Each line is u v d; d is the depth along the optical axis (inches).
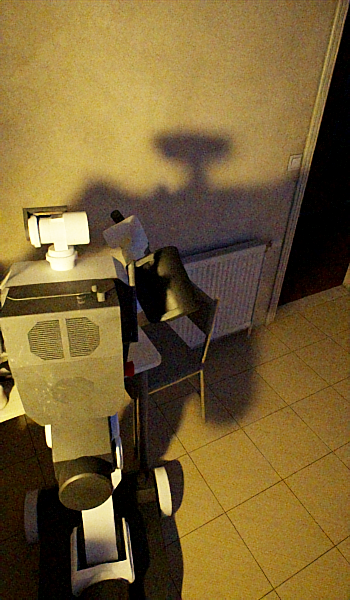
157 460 78.08
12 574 61.57
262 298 106.46
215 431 83.99
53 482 73.61
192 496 72.60
